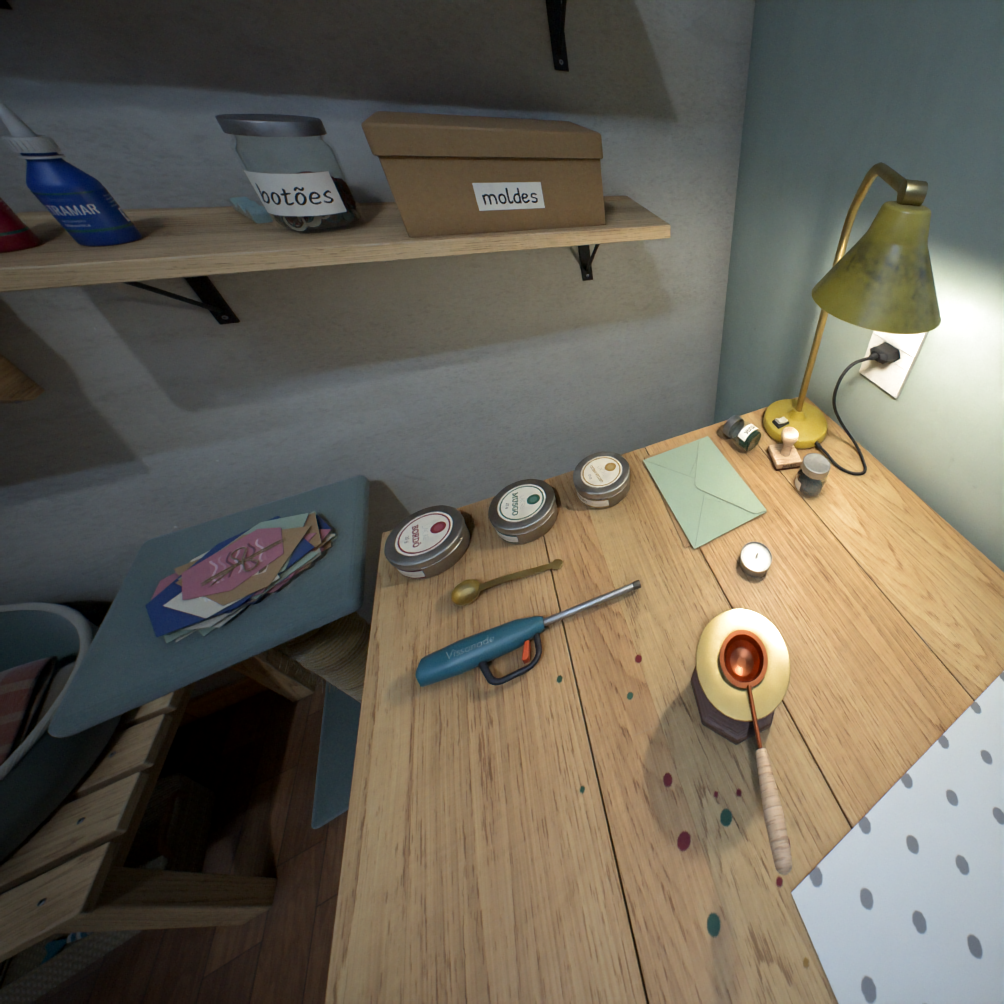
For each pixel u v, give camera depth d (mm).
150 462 584
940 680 386
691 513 512
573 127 512
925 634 419
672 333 935
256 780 795
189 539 589
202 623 493
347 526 625
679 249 822
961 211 444
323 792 773
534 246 500
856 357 633
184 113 432
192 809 715
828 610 431
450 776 307
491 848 280
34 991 584
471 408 788
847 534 510
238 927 660
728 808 305
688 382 1053
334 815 754
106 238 361
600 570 447
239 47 426
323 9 440
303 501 654
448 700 344
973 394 482
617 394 955
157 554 568
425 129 401
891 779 325
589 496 493
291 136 384
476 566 439
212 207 475
